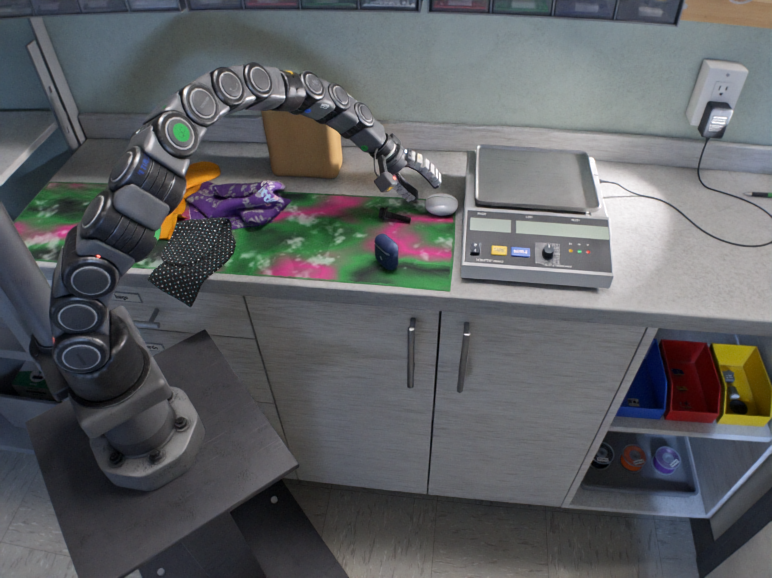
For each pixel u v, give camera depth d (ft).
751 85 3.346
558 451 4.127
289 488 5.354
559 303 2.920
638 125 3.659
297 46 3.582
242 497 2.675
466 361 3.285
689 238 3.254
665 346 4.132
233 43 3.615
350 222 3.412
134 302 3.509
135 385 2.403
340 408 4.071
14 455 5.613
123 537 2.539
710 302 2.898
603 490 4.768
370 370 3.694
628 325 2.955
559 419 3.827
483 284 3.028
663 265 3.099
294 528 5.038
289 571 4.773
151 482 2.653
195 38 3.617
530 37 3.353
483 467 4.433
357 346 3.531
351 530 5.060
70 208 3.602
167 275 3.126
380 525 5.087
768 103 3.408
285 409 4.181
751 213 3.410
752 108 3.450
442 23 3.365
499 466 4.391
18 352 3.969
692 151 3.670
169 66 3.783
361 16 3.395
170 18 3.535
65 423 2.971
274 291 3.118
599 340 3.211
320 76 3.714
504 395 3.706
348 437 4.357
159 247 3.300
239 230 3.388
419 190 3.625
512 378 3.565
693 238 3.253
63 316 2.011
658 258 3.139
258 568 4.146
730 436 3.805
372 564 4.845
